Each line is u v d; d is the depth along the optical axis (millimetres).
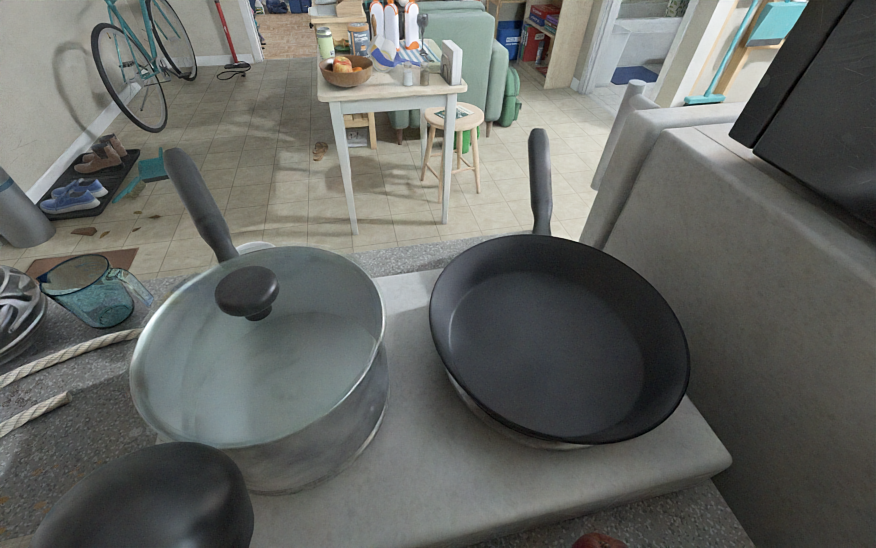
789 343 316
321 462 259
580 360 345
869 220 275
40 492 343
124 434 380
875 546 277
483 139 2769
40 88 2275
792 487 330
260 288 231
